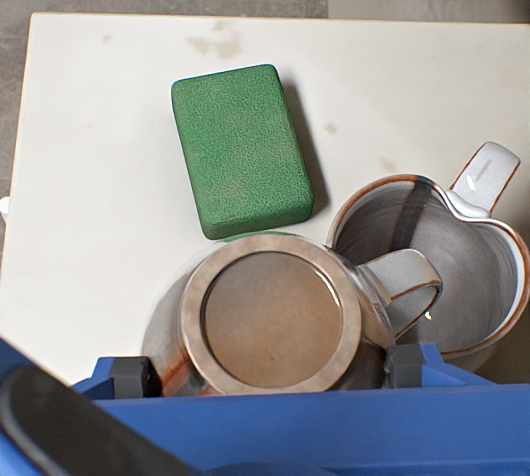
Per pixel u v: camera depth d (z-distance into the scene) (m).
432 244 0.483
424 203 0.454
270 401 0.241
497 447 0.215
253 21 0.585
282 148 0.519
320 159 0.549
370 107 0.564
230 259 0.281
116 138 0.550
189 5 1.681
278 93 0.533
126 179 0.540
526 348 0.509
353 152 0.551
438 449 0.216
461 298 0.488
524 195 0.544
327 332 0.277
